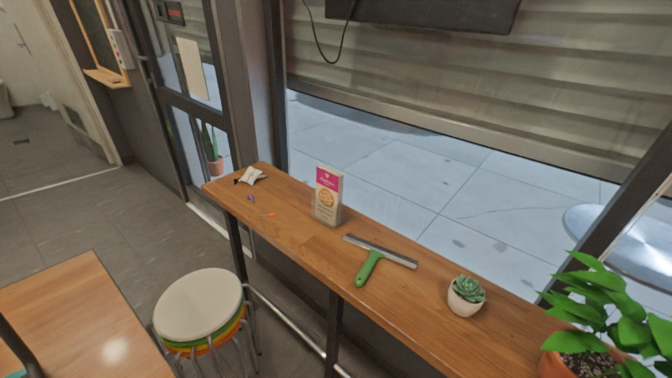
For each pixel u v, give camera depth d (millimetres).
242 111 1310
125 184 2628
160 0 1426
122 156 2863
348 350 1483
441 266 859
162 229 2156
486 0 629
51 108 3980
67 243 1983
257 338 1286
